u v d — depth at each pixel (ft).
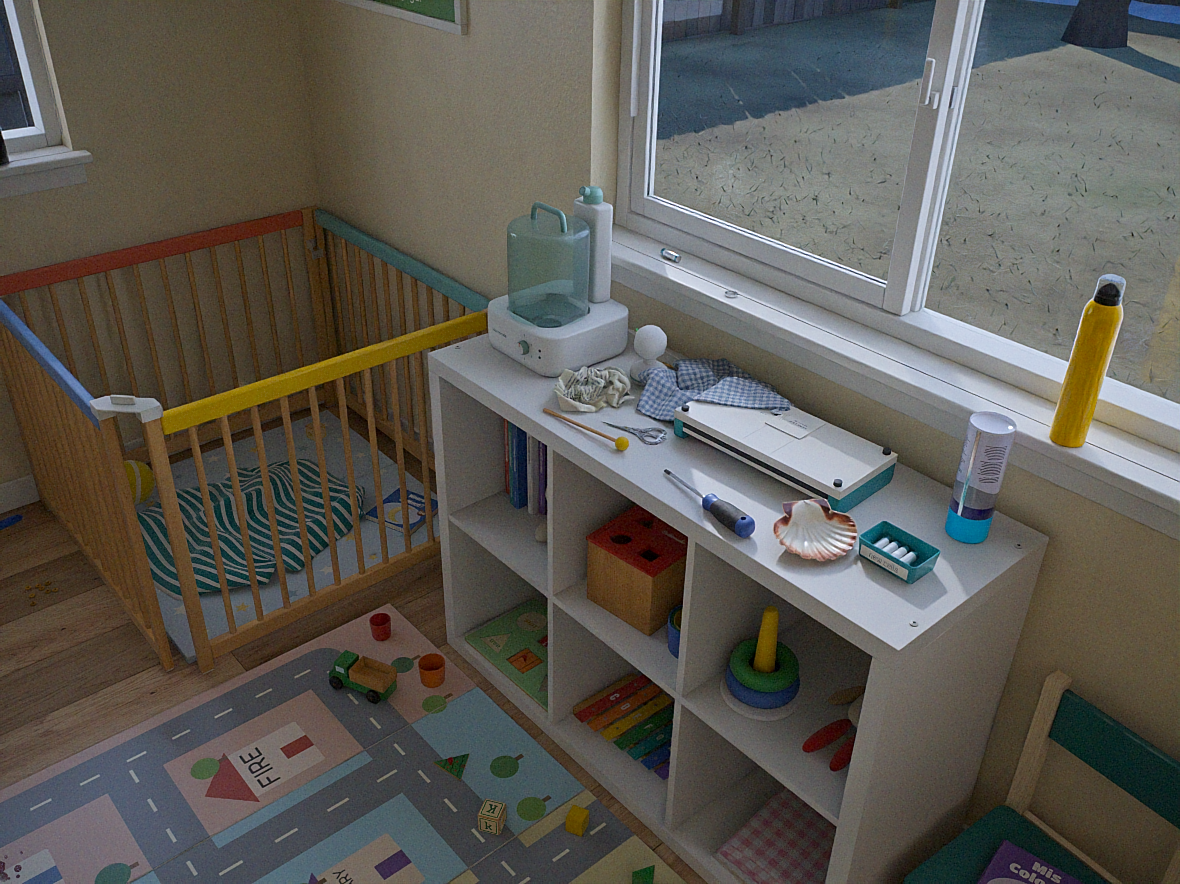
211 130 9.362
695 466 5.770
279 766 7.042
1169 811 5.080
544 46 7.070
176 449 10.215
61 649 7.996
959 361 5.708
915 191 5.593
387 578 8.800
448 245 8.811
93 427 7.187
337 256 10.445
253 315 10.366
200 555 8.681
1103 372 4.793
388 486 9.846
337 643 8.069
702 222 6.854
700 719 6.217
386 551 8.528
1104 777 5.596
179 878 6.304
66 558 8.935
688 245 6.993
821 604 4.823
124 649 8.010
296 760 7.089
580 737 7.204
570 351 6.536
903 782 5.314
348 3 8.641
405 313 9.768
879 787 5.102
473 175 8.198
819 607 4.840
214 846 6.500
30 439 9.130
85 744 7.210
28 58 8.405
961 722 5.549
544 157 7.459
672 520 5.466
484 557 7.864
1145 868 5.588
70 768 6.990
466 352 6.886
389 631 8.107
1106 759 5.291
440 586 8.726
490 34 7.465
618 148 7.198
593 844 6.572
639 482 5.624
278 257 10.293
